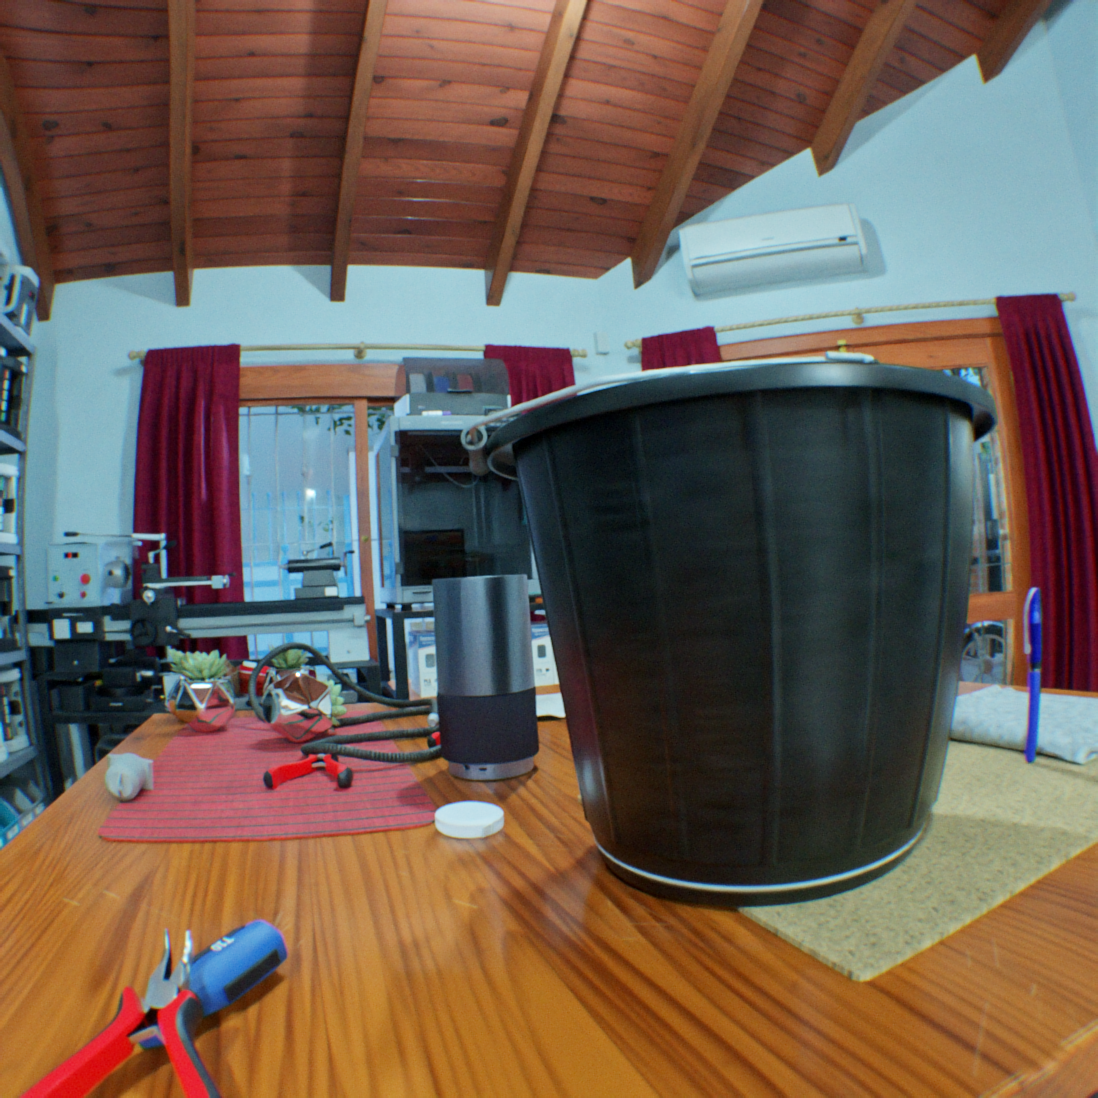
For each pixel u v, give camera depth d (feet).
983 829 1.150
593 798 1.280
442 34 7.104
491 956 1.011
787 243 8.984
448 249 10.063
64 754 8.187
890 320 8.921
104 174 7.334
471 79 7.771
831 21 7.368
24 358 8.210
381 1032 0.777
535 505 1.301
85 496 8.552
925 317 8.657
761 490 0.976
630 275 10.829
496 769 2.097
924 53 7.822
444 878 1.352
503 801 1.882
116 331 8.766
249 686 3.043
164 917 1.071
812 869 1.022
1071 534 7.284
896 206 8.743
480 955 1.015
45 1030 0.670
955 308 8.417
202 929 1.047
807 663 0.987
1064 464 7.335
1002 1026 0.599
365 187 8.853
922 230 8.574
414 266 10.186
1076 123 7.208
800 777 1.005
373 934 1.091
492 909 1.196
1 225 6.692
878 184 8.851
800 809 1.009
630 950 0.999
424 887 1.306
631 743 1.147
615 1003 0.840
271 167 8.179
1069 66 7.195
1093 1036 0.569
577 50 7.617
